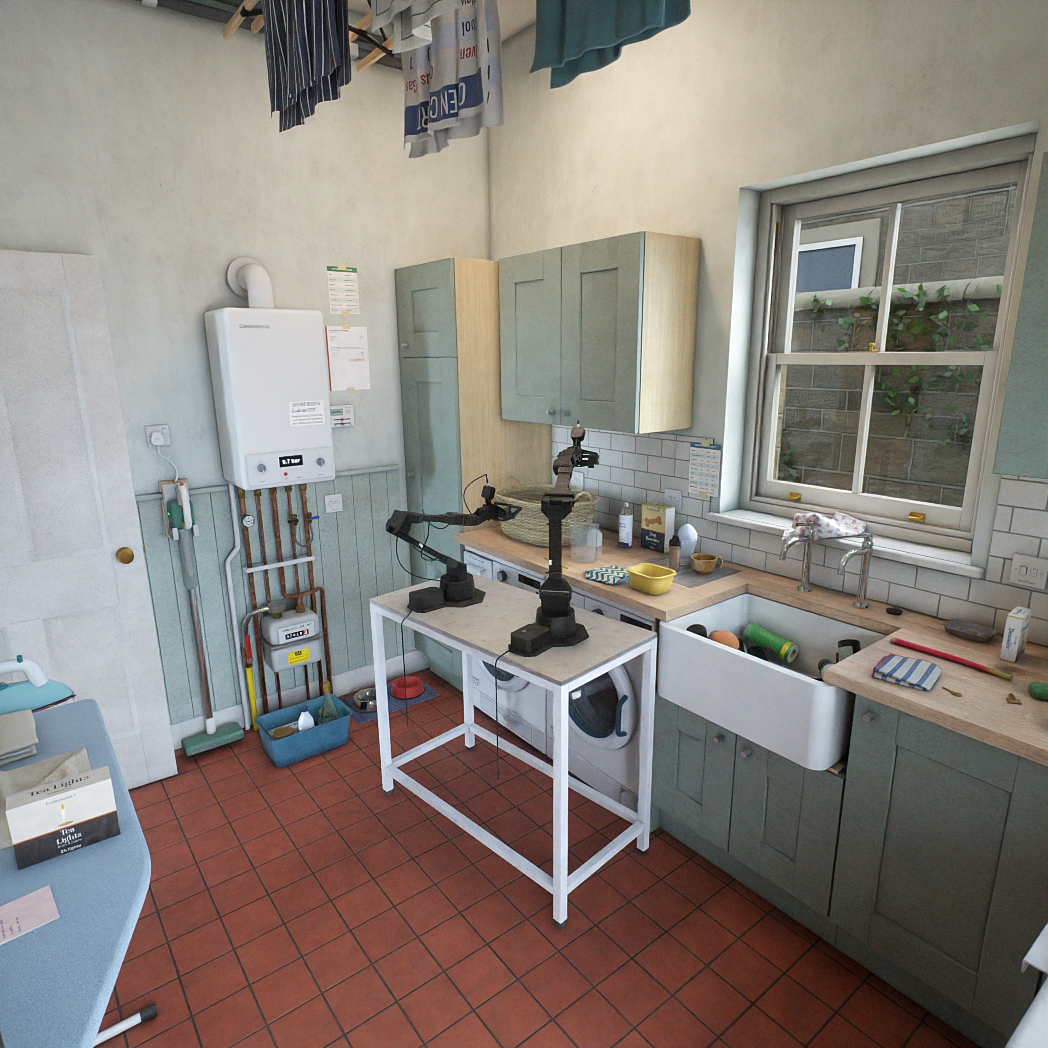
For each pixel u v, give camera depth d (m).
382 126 3.172
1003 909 1.581
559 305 2.803
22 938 1.037
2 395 2.335
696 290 2.646
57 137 2.463
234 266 2.876
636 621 2.409
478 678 3.355
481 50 1.638
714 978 1.940
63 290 2.370
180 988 1.932
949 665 1.820
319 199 3.060
